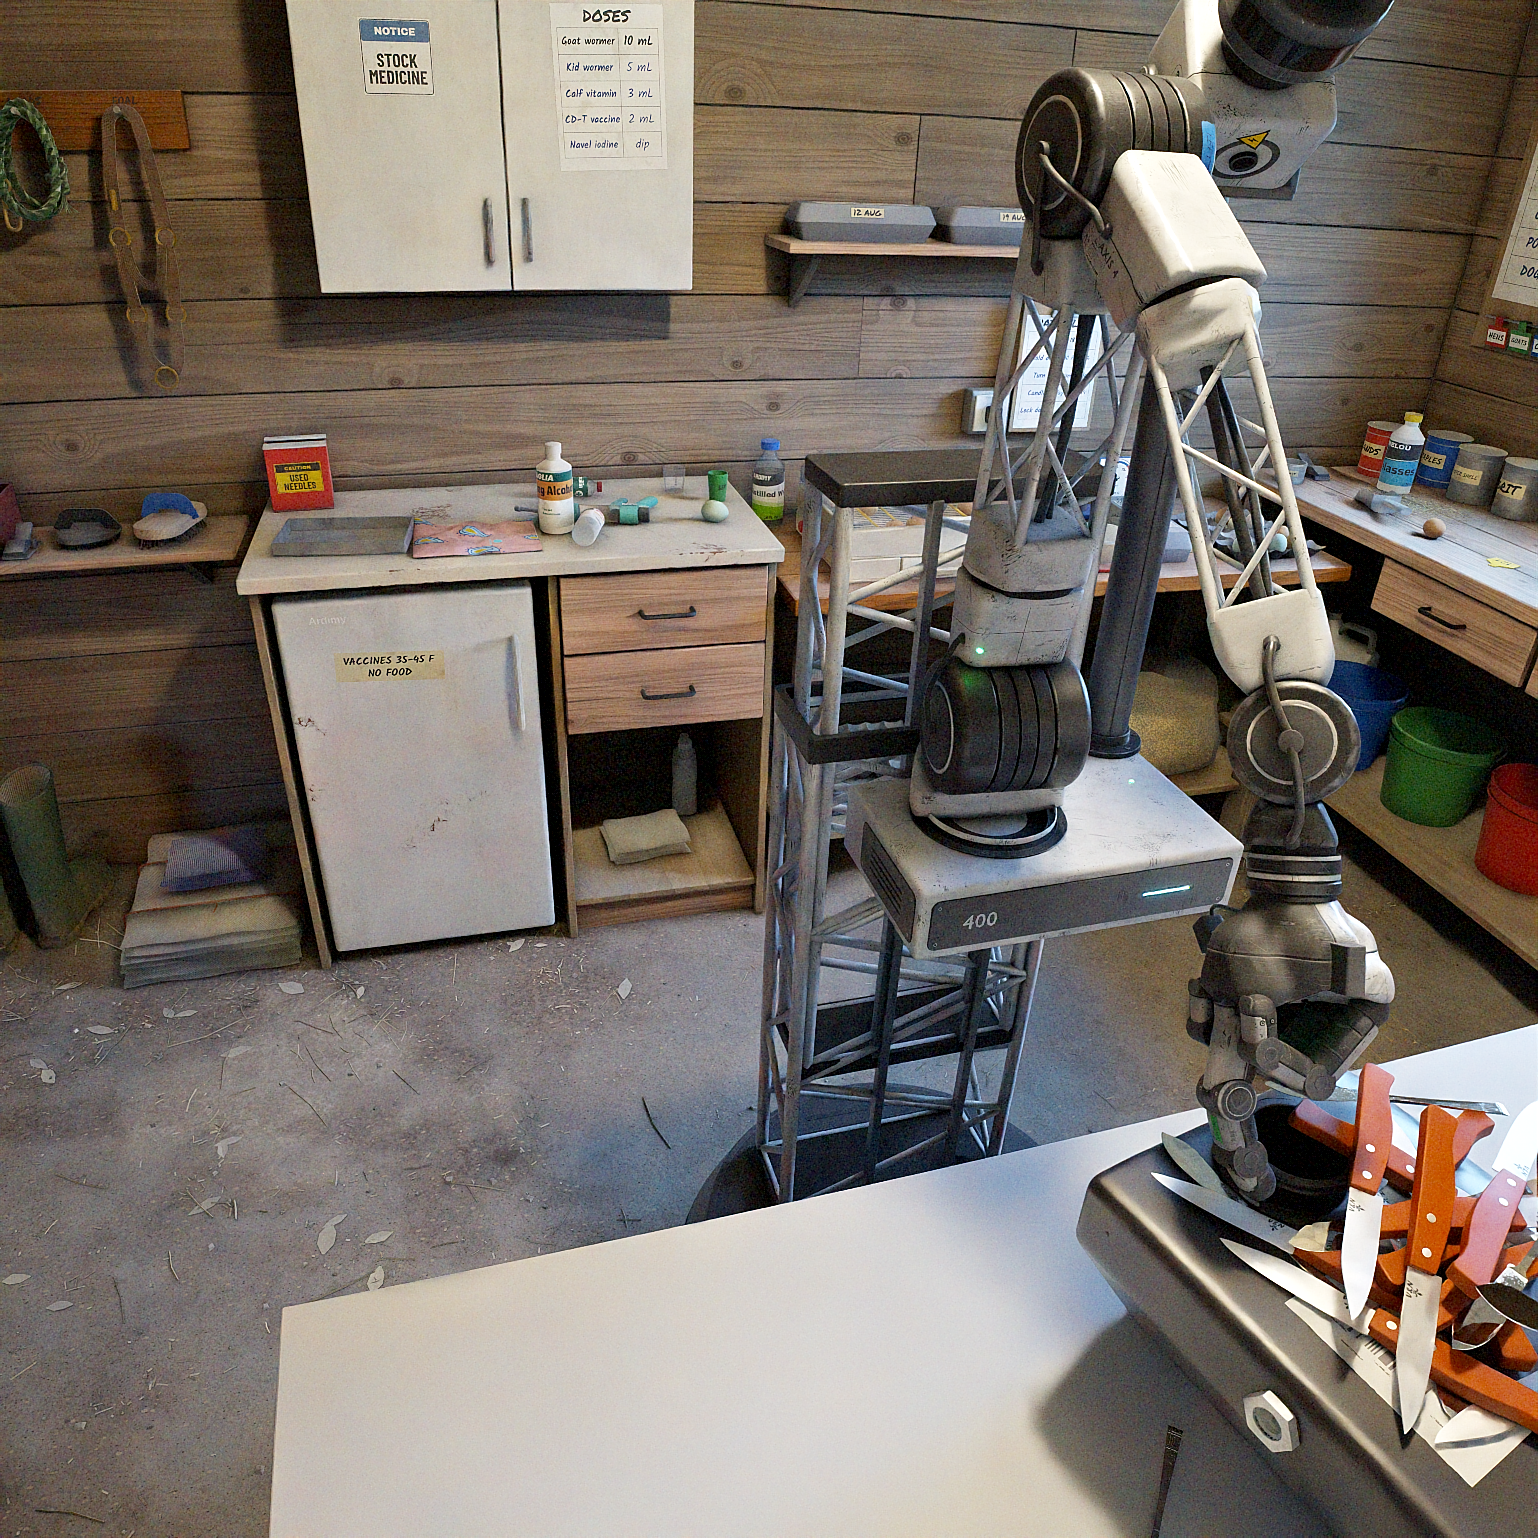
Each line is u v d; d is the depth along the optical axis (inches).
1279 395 114.67
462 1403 34.09
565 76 77.92
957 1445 33.51
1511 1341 26.62
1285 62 33.35
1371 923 106.39
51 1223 72.30
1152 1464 33.08
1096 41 93.48
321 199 77.77
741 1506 31.76
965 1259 39.31
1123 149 30.64
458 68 76.04
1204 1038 29.92
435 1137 80.36
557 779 95.52
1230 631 28.98
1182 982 98.11
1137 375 35.65
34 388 85.92
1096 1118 84.10
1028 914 42.77
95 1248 70.88
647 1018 92.04
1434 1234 27.63
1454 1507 23.81
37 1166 76.24
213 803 106.59
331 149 76.45
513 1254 72.21
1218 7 34.14
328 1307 36.71
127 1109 81.18
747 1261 38.97
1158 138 30.88
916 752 45.80
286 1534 30.46
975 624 40.60
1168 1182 31.15
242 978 94.24
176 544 87.70
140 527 85.75
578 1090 84.89
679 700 91.15
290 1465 32.14
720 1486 32.24
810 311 98.67
